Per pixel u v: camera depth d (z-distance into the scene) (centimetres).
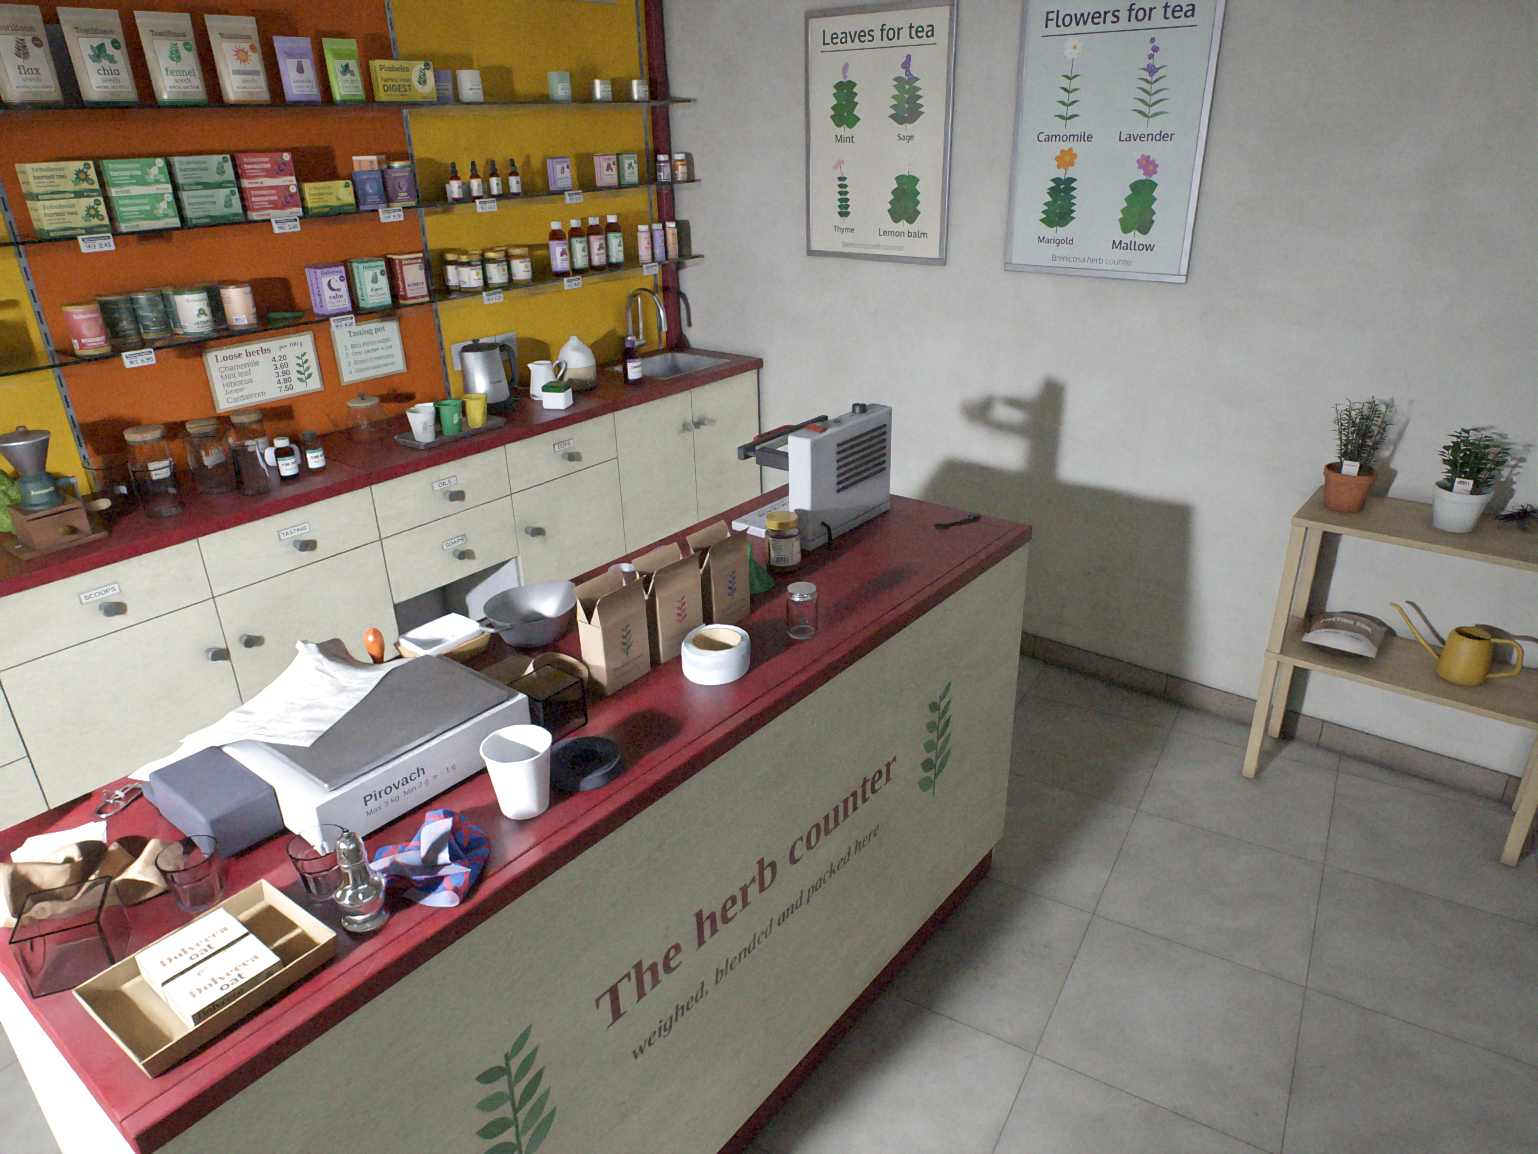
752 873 162.2
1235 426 284.5
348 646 276.2
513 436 299.8
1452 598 265.2
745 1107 179.7
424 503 283.9
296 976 105.1
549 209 343.8
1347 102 243.3
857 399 362.0
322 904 116.1
